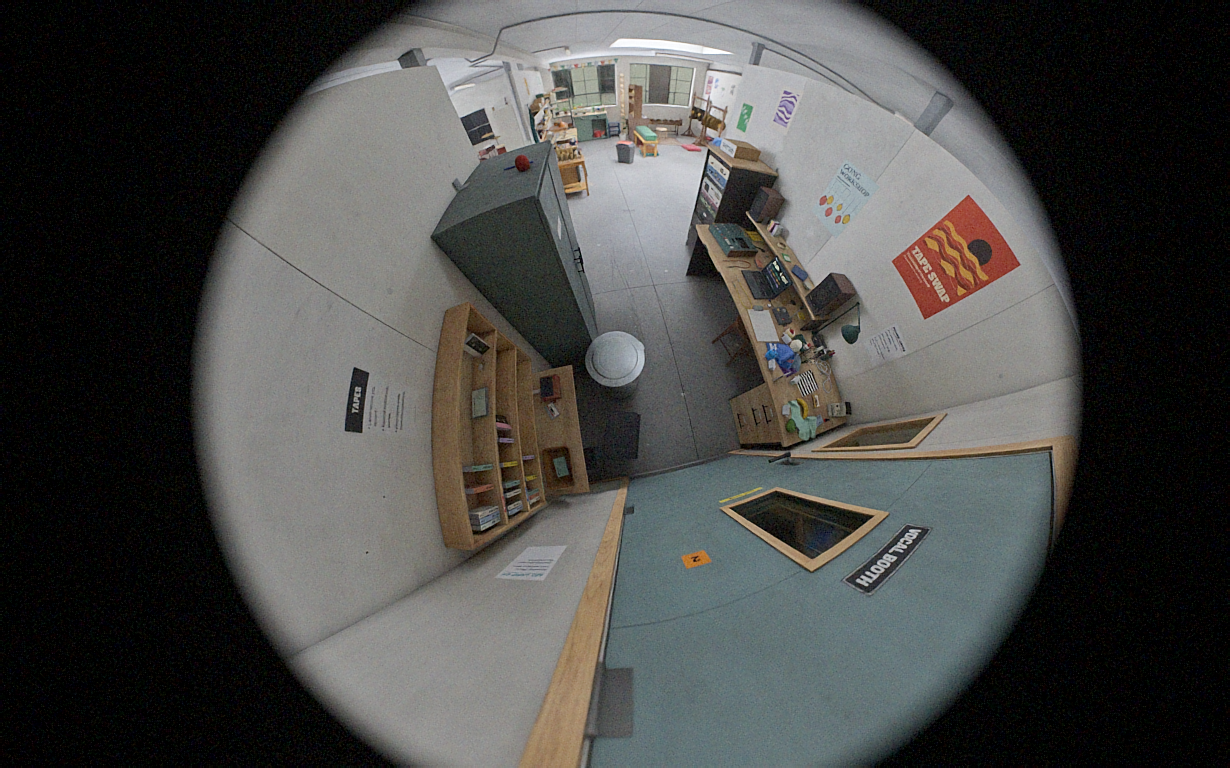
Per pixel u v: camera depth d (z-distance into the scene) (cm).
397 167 23.9
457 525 41.0
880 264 74.8
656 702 9.4
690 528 57.8
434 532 37.8
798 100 56.9
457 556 41.8
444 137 36.3
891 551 16.3
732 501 70.9
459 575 34.8
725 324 231.1
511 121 144.2
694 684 11.1
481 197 50.8
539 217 57.1
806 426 123.8
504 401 86.8
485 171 59.3
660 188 312.2
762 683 8.8
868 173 52.9
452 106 31.2
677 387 211.2
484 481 61.7
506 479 78.2
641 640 19.5
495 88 194.6
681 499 90.1
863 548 21.1
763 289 152.9
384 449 30.7
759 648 13.5
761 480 84.5
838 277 100.0
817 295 117.8
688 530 56.7
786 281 136.6
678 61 204.5
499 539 62.4
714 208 170.9
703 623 20.8
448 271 58.7
